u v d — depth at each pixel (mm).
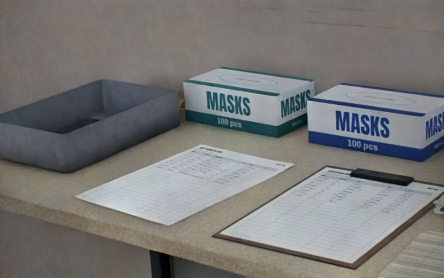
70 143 1725
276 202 1544
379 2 1832
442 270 1297
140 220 1522
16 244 2693
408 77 1839
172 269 2356
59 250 2590
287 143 1816
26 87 2490
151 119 1881
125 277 2464
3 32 2484
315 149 1776
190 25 2117
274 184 1629
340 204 1521
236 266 1384
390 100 1748
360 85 1848
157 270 2298
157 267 2295
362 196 1545
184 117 2004
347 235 1413
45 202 1616
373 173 1611
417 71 1825
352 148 1755
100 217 1543
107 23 2261
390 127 1697
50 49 2399
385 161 1697
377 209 1494
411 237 1405
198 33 2110
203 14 2087
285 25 1971
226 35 2066
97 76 2328
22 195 1652
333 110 1757
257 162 1726
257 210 1519
